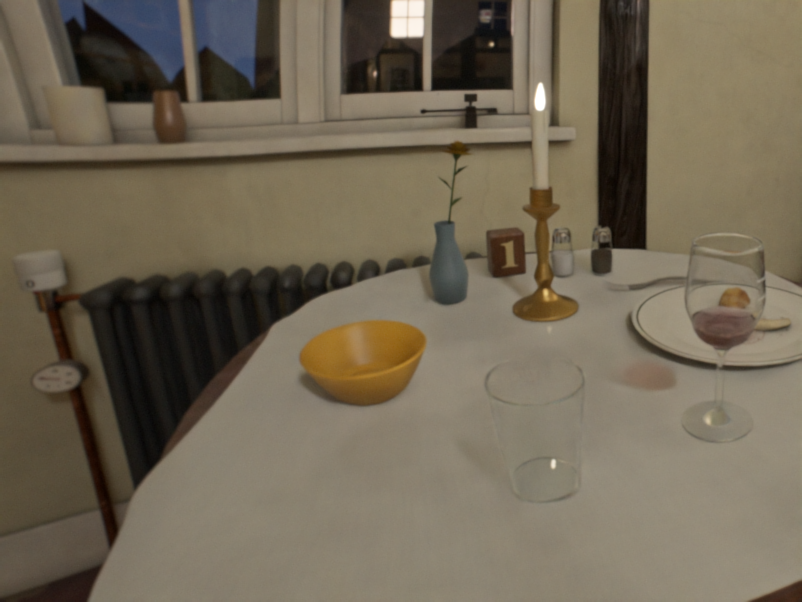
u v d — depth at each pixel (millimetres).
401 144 1035
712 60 1348
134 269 858
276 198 967
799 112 1493
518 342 610
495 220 1187
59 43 833
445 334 617
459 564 269
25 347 813
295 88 1020
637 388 515
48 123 831
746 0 1360
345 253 1051
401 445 389
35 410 834
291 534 274
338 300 682
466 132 1089
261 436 368
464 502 332
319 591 235
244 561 251
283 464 339
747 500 348
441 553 277
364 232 1063
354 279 1068
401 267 1014
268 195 958
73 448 866
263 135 988
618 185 1289
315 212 1009
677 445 420
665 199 1360
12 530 854
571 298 737
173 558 254
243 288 868
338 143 976
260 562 251
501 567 273
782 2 1408
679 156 1356
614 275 871
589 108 1236
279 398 428
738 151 1427
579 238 1280
